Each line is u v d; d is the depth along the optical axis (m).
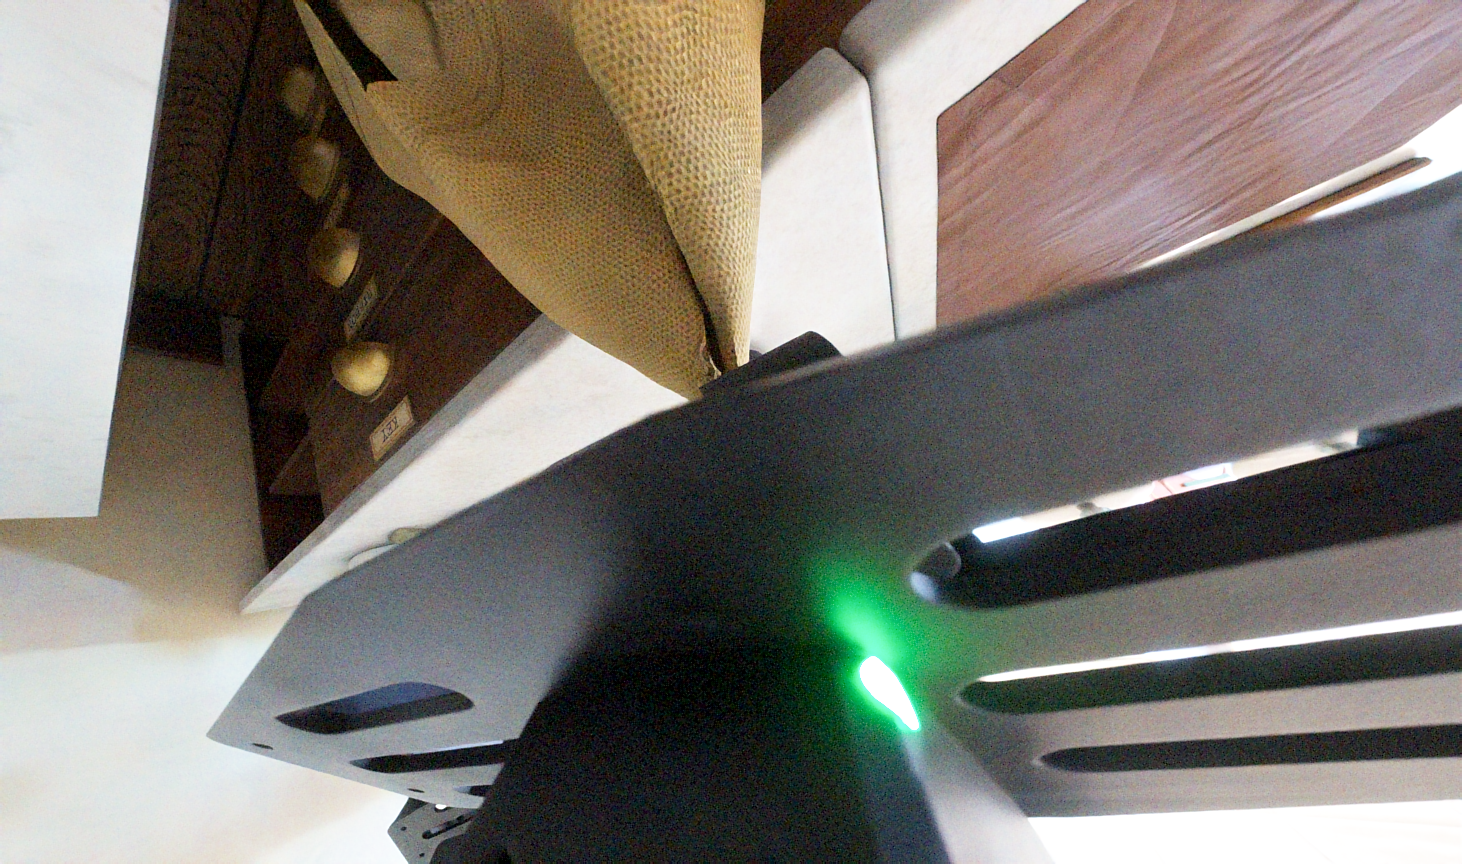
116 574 0.529
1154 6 0.106
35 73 0.125
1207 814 1.960
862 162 0.128
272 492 0.664
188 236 0.652
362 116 0.171
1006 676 3.788
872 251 0.175
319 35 0.151
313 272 0.428
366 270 0.339
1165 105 0.141
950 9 0.094
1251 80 0.141
